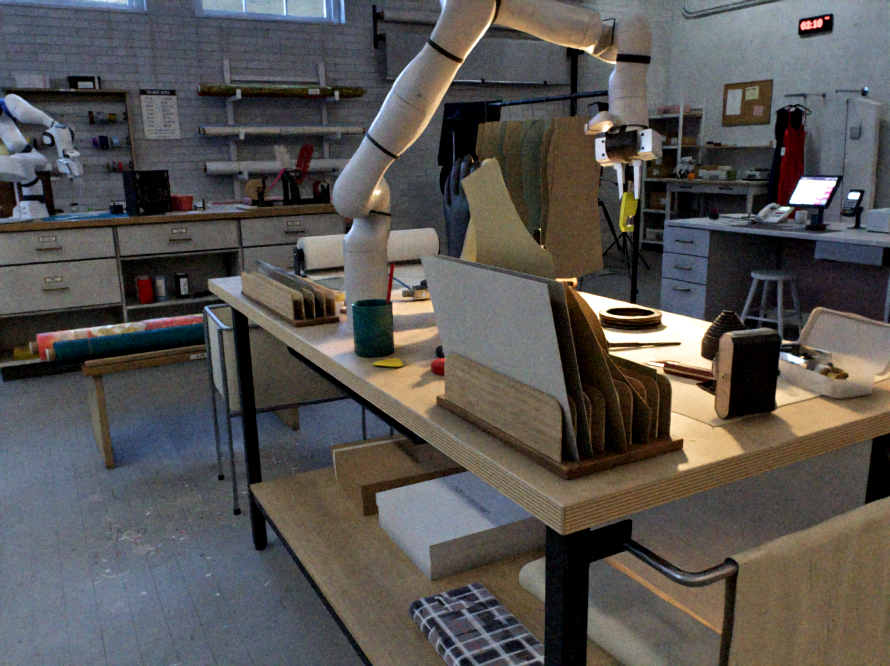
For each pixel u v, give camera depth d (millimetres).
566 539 895
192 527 2667
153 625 2113
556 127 3734
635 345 1427
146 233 4618
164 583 2320
